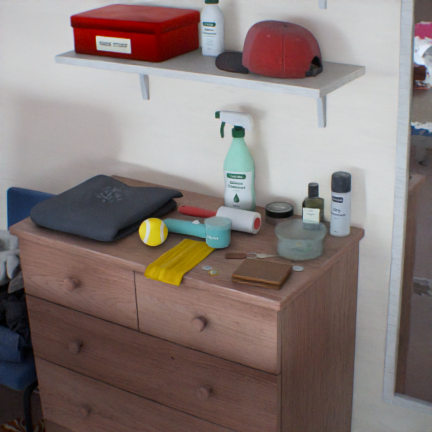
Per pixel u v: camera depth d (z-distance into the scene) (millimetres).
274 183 2308
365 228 2204
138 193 2305
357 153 2143
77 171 2688
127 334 2166
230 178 2247
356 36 2035
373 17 1995
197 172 2435
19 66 2671
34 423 2970
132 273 2082
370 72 2048
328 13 2053
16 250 2496
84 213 2187
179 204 2359
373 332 2300
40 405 3068
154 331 2110
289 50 1934
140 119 2480
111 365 2241
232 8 2191
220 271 1993
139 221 2224
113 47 2180
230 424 2081
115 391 2270
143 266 2034
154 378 2169
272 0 2122
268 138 2269
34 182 2813
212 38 2149
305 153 2224
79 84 2560
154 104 2434
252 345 1955
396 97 2034
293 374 2018
